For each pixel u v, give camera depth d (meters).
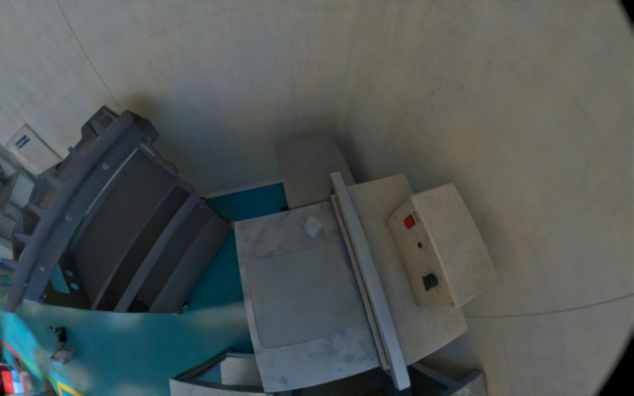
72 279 0.416
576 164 0.128
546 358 0.115
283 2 0.559
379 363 0.287
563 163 0.153
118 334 0.846
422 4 0.344
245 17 0.576
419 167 0.586
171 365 0.798
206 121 0.933
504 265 0.290
